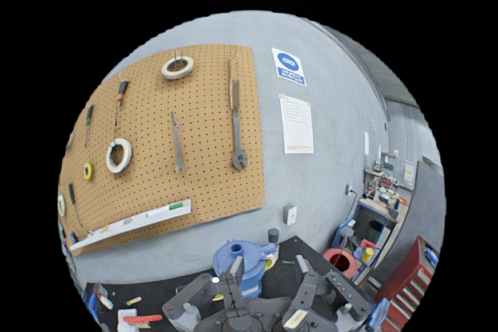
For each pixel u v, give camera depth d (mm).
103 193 219
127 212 304
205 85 264
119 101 110
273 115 434
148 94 182
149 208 349
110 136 166
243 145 421
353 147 801
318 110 508
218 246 569
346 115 624
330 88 467
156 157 304
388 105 1326
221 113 339
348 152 780
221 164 416
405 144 1491
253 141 429
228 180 450
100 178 193
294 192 646
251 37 169
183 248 491
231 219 544
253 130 411
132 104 165
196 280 87
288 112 450
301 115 481
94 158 145
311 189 702
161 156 311
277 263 609
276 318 50
